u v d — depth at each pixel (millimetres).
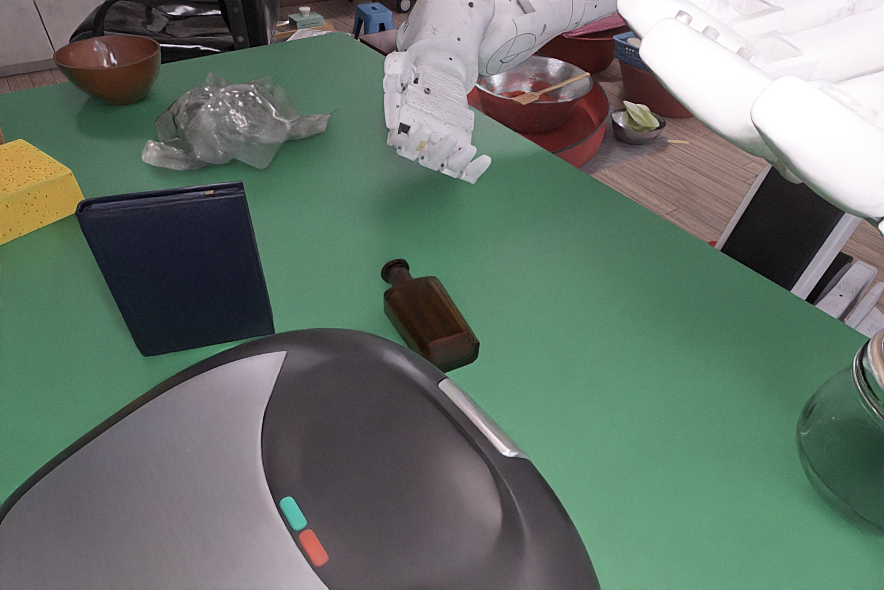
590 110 2559
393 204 578
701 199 2051
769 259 797
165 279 378
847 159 77
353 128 699
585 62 2831
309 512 210
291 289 478
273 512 207
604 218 574
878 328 1032
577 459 367
